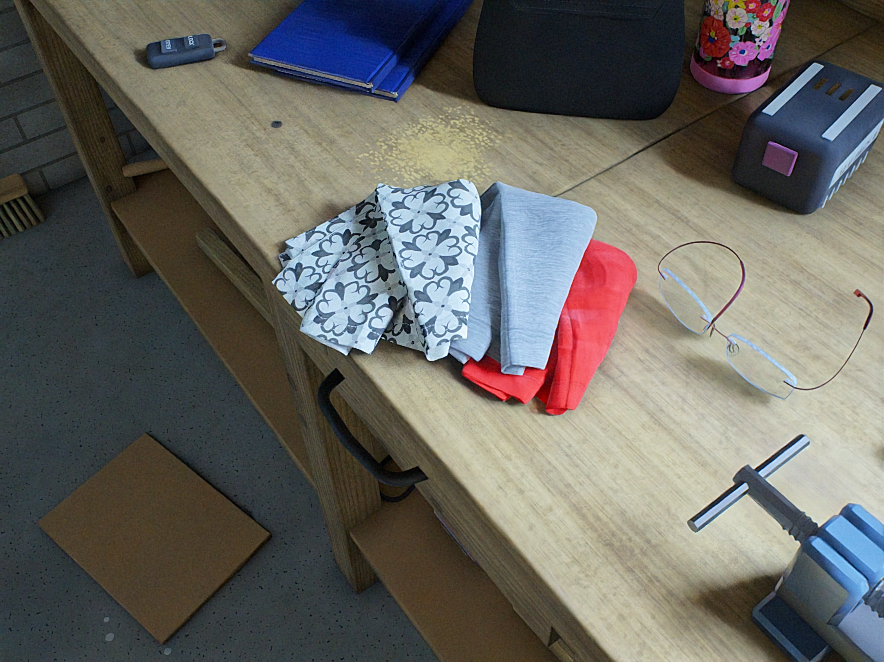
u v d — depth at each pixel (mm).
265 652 1376
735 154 743
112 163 1704
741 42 755
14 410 1694
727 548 509
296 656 1370
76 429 1662
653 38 716
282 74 835
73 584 1458
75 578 1465
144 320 1838
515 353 572
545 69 746
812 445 553
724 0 738
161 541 1492
